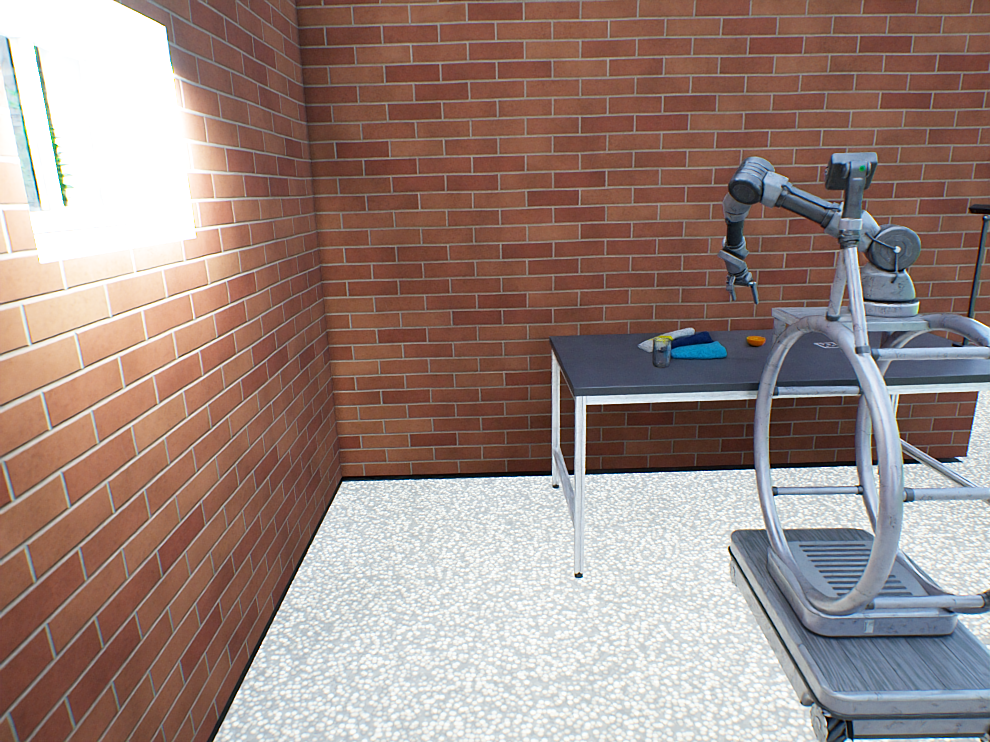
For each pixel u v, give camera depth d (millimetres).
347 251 2853
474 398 3049
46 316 1083
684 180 2783
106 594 1226
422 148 2736
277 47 2338
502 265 2877
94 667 1180
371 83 2663
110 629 1234
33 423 1044
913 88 2686
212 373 1730
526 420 3083
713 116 2712
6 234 994
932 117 2719
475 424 3086
